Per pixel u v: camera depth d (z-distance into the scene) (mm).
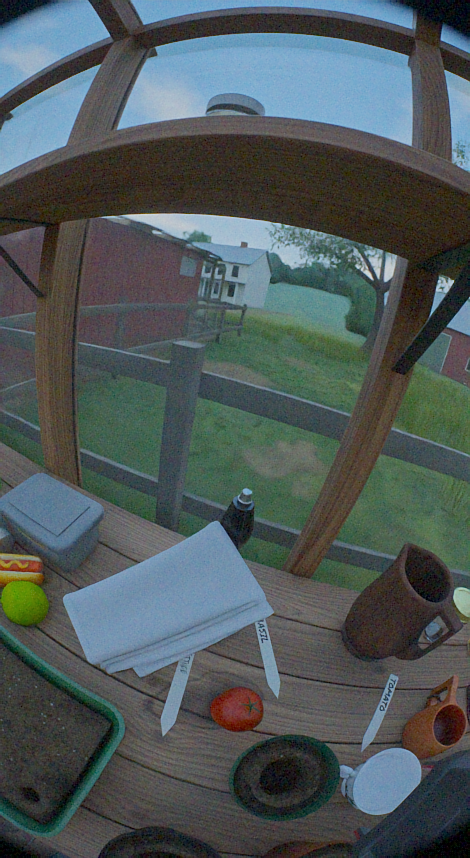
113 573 424
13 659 213
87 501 441
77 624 276
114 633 274
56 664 258
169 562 316
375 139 86
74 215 322
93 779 112
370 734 212
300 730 232
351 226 226
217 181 189
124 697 248
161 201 263
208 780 160
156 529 535
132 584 303
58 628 308
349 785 122
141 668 278
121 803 107
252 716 221
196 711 251
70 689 212
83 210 297
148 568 312
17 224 330
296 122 95
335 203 181
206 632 286
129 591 300
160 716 235
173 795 133
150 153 138
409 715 227
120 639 269
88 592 298
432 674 288
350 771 136
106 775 139
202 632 287
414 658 262
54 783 93
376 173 109
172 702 256
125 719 220
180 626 277
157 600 298
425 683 275
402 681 288
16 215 274
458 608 315
